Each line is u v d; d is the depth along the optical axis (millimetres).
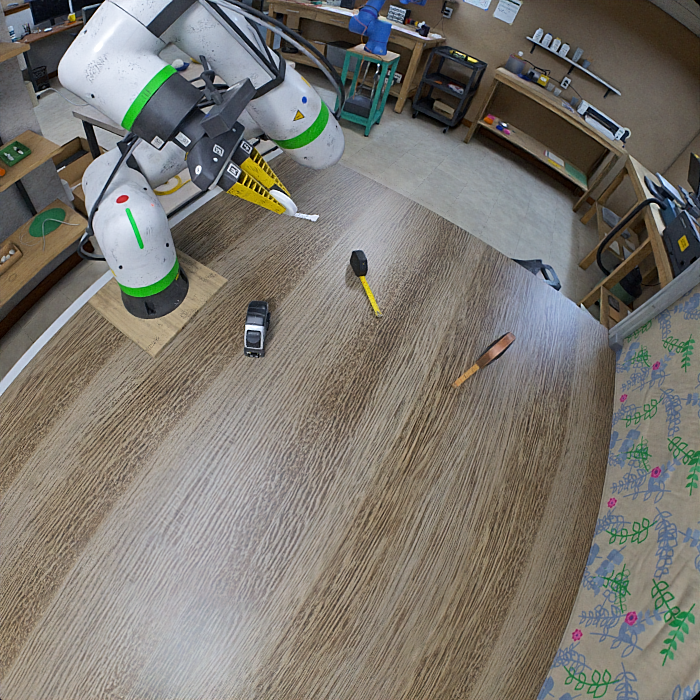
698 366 552
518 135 3061
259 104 462
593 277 2550
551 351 854
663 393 638
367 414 667
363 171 2486
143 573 443
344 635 462
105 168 507
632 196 2940
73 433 520
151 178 586
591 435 752
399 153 2756
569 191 3335
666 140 2273
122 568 437
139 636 387
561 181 3355
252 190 443
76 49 232
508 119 3179
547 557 582
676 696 211
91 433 530
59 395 543
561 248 2623
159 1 234
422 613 500
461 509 608
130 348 625
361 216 944
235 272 765
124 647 369
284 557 512
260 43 365
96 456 514
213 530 508
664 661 270
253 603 463
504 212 2656
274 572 496
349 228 909
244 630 436
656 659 284
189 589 450
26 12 1886
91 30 226
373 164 2569
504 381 772
